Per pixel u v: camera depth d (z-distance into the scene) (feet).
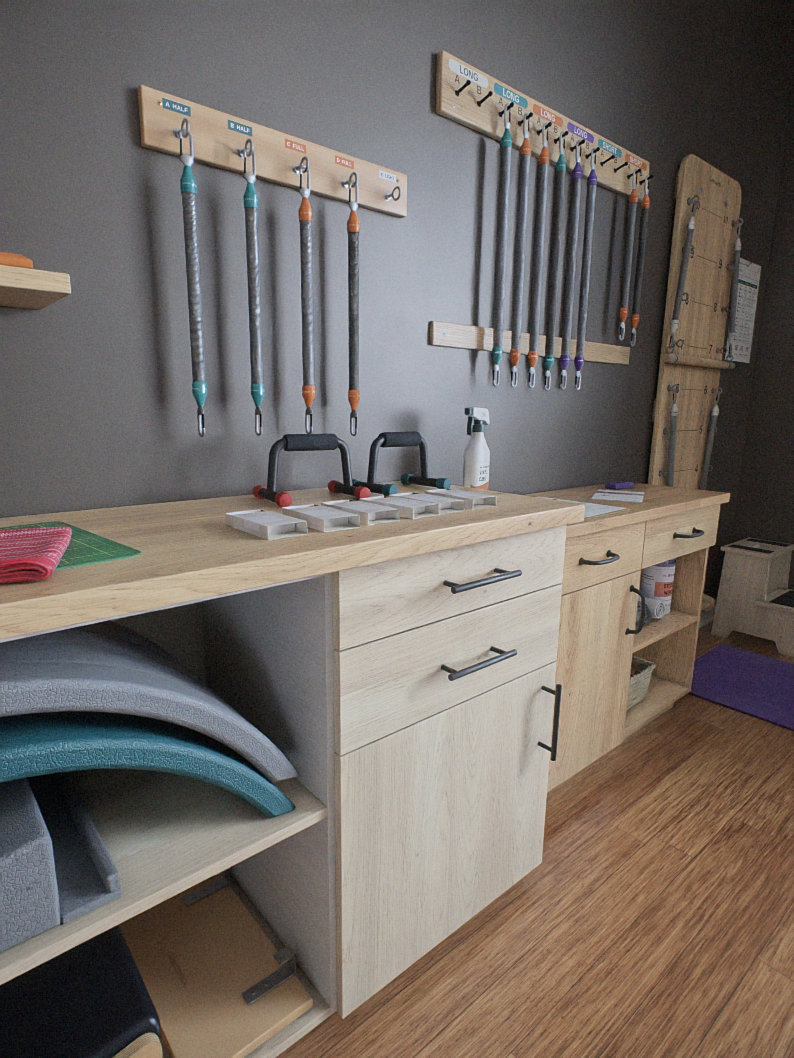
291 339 4.206
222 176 3.714
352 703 2.961
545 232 5.756
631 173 6.382
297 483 4.434
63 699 2.220
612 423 7.103
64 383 3.347
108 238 3.368
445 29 4.610
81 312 3.343
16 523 3.065
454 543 3.127
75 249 3.273
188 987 3.353
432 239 4.873
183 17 3.425
